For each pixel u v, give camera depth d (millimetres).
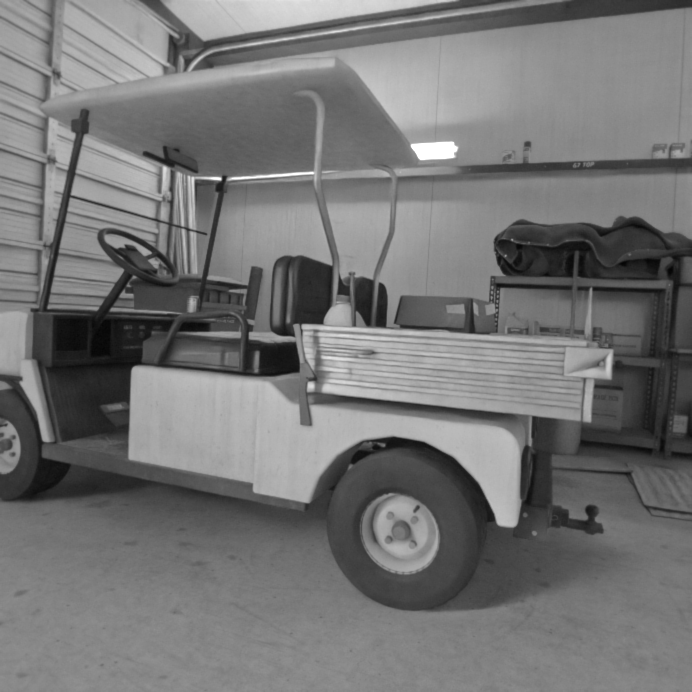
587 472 3147
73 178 2038
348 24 4285
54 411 2039
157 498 2306
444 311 2080
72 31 3819
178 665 1211
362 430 1515
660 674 1262
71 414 2105
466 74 4701
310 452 1574
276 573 1693
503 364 1415
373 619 1458
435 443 1441
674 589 1708
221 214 5638
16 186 3527
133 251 2206
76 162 2031
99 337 2388
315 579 1669
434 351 1476
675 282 3695
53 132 3709
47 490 2310
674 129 4137
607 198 4327
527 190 4553
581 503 2560
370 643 1345
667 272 3957
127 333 2400
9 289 3527
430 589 1451
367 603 1541
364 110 1884
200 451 1745
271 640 1333
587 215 4380
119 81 4289
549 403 1368
